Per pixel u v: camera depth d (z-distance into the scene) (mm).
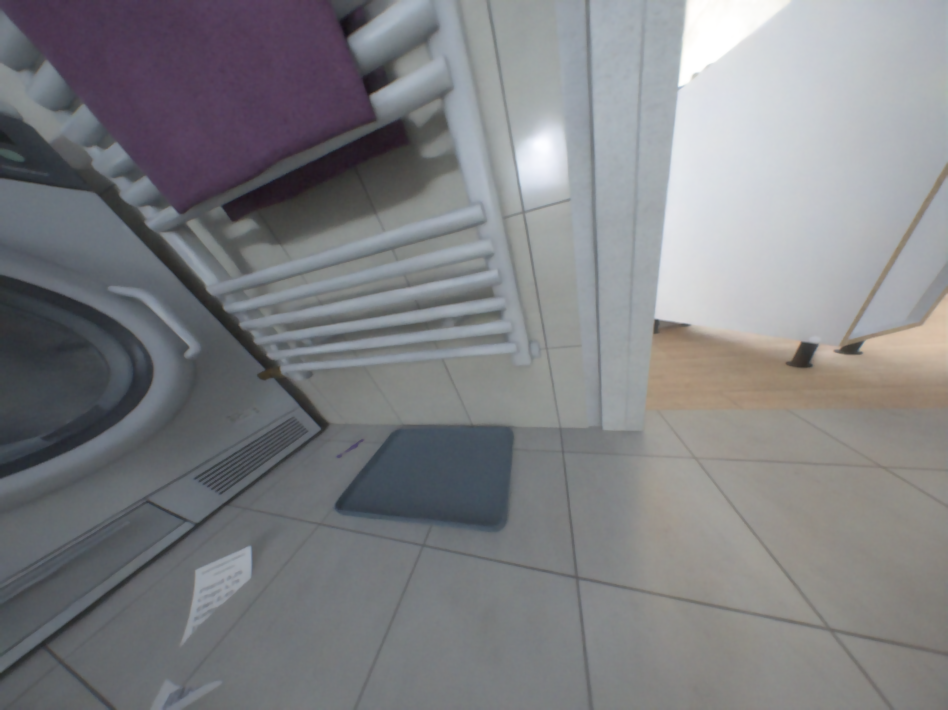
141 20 185
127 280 384
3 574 274
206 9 172
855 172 366
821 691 171
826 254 422
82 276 324
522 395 462
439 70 177
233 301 390
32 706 244
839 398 423
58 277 306
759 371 542
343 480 468
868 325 458
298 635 257
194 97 207
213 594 307
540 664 207
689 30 2244
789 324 503
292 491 466
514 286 272
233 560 334
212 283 373
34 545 291
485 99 238
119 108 225
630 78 207
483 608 249
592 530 298
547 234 294
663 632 210
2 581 273
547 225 289
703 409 462
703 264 616
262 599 296
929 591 204
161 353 378
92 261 356
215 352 471
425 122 259
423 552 312
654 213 256
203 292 495
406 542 329
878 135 339
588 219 282
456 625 240
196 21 177
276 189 291
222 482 455
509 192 278
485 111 243
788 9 368
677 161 585
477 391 483
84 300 324
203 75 196
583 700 186
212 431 451
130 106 222
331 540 353
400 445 535
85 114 254
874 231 370
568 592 248
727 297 593
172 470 400
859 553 234
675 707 176
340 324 355
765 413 423
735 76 445
